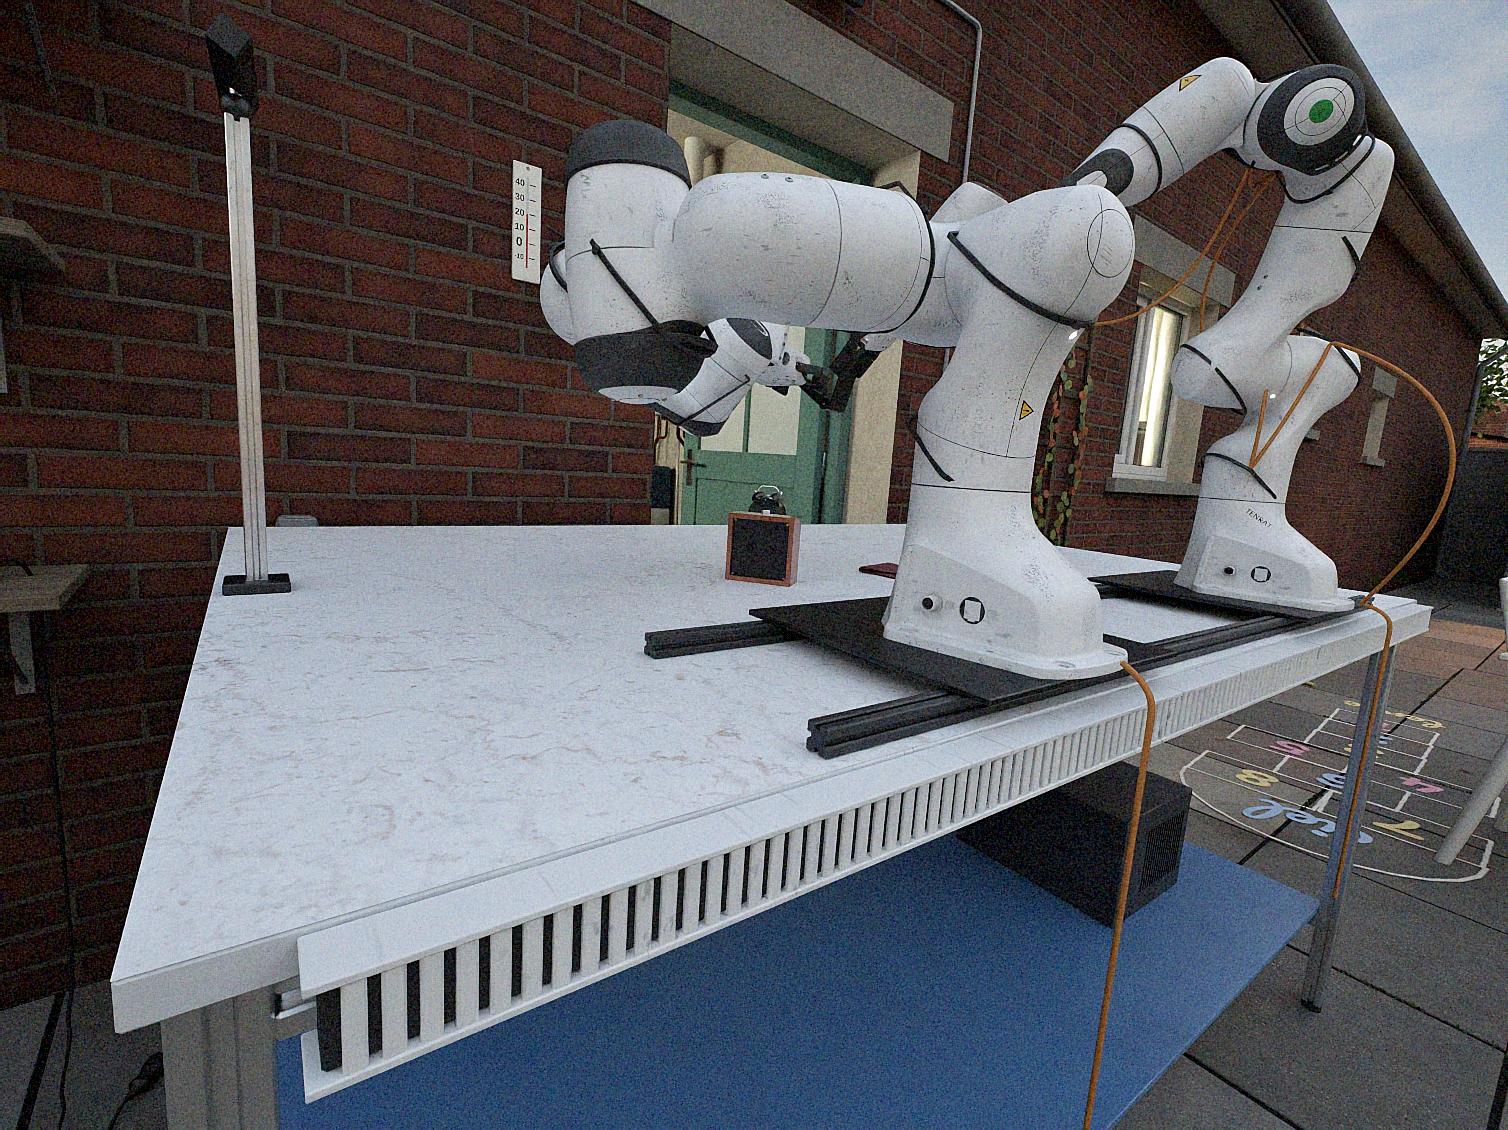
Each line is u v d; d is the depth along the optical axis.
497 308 1.530
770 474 2.774
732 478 2.955
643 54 1.642
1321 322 5.011
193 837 0.300
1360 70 3.606
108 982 1.279
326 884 0.275
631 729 0.447
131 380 1.185
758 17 1.808
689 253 0.494
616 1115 0.856
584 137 0.526
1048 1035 1.023
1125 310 3.239
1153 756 2.673
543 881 0.290
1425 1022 1.395
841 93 2.013
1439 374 7.841
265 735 0.403
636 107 1.652
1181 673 0.680
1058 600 0.554
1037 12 2.508
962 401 0.597
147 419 1.205
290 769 0.365
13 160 1.064
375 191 1.357
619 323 0.531
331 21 1.274
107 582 1.206
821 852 0.372
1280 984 1.475
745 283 0.498
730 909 0.335
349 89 1.307
